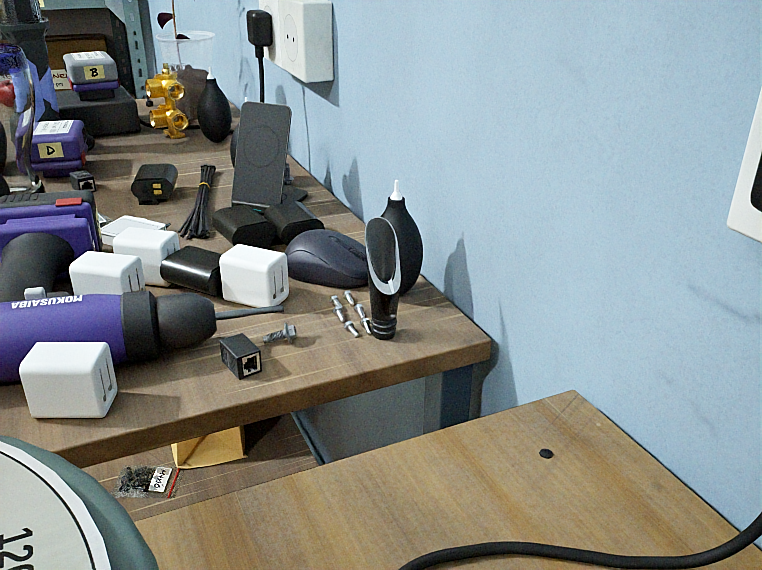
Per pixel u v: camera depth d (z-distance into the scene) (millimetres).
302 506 394
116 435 479
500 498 401
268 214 751
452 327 604
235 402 510
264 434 1252
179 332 539
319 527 381
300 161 1021
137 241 646
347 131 832
